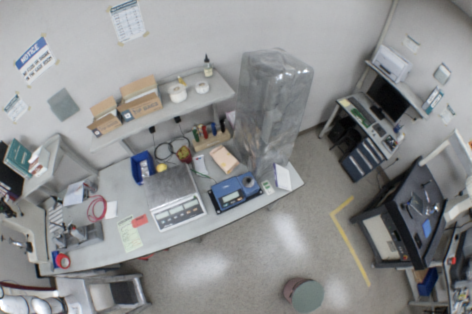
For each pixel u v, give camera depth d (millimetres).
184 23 621
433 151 858
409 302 772
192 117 1168
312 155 2116
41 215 721
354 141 1717
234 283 1345
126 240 800
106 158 1037
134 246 787
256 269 1421
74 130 718
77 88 565
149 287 1262
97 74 588
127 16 459
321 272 1349
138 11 467
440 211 776
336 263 1381
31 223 566
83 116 700
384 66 1065
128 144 1059
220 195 880
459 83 440
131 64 659
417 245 684
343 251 1443
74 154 785
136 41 581
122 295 994
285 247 1531
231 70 985
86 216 849
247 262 1463
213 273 1400
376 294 1057
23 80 294
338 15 835
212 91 754
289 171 1052
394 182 1541
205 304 1213
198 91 739
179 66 809
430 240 660
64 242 637
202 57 827
